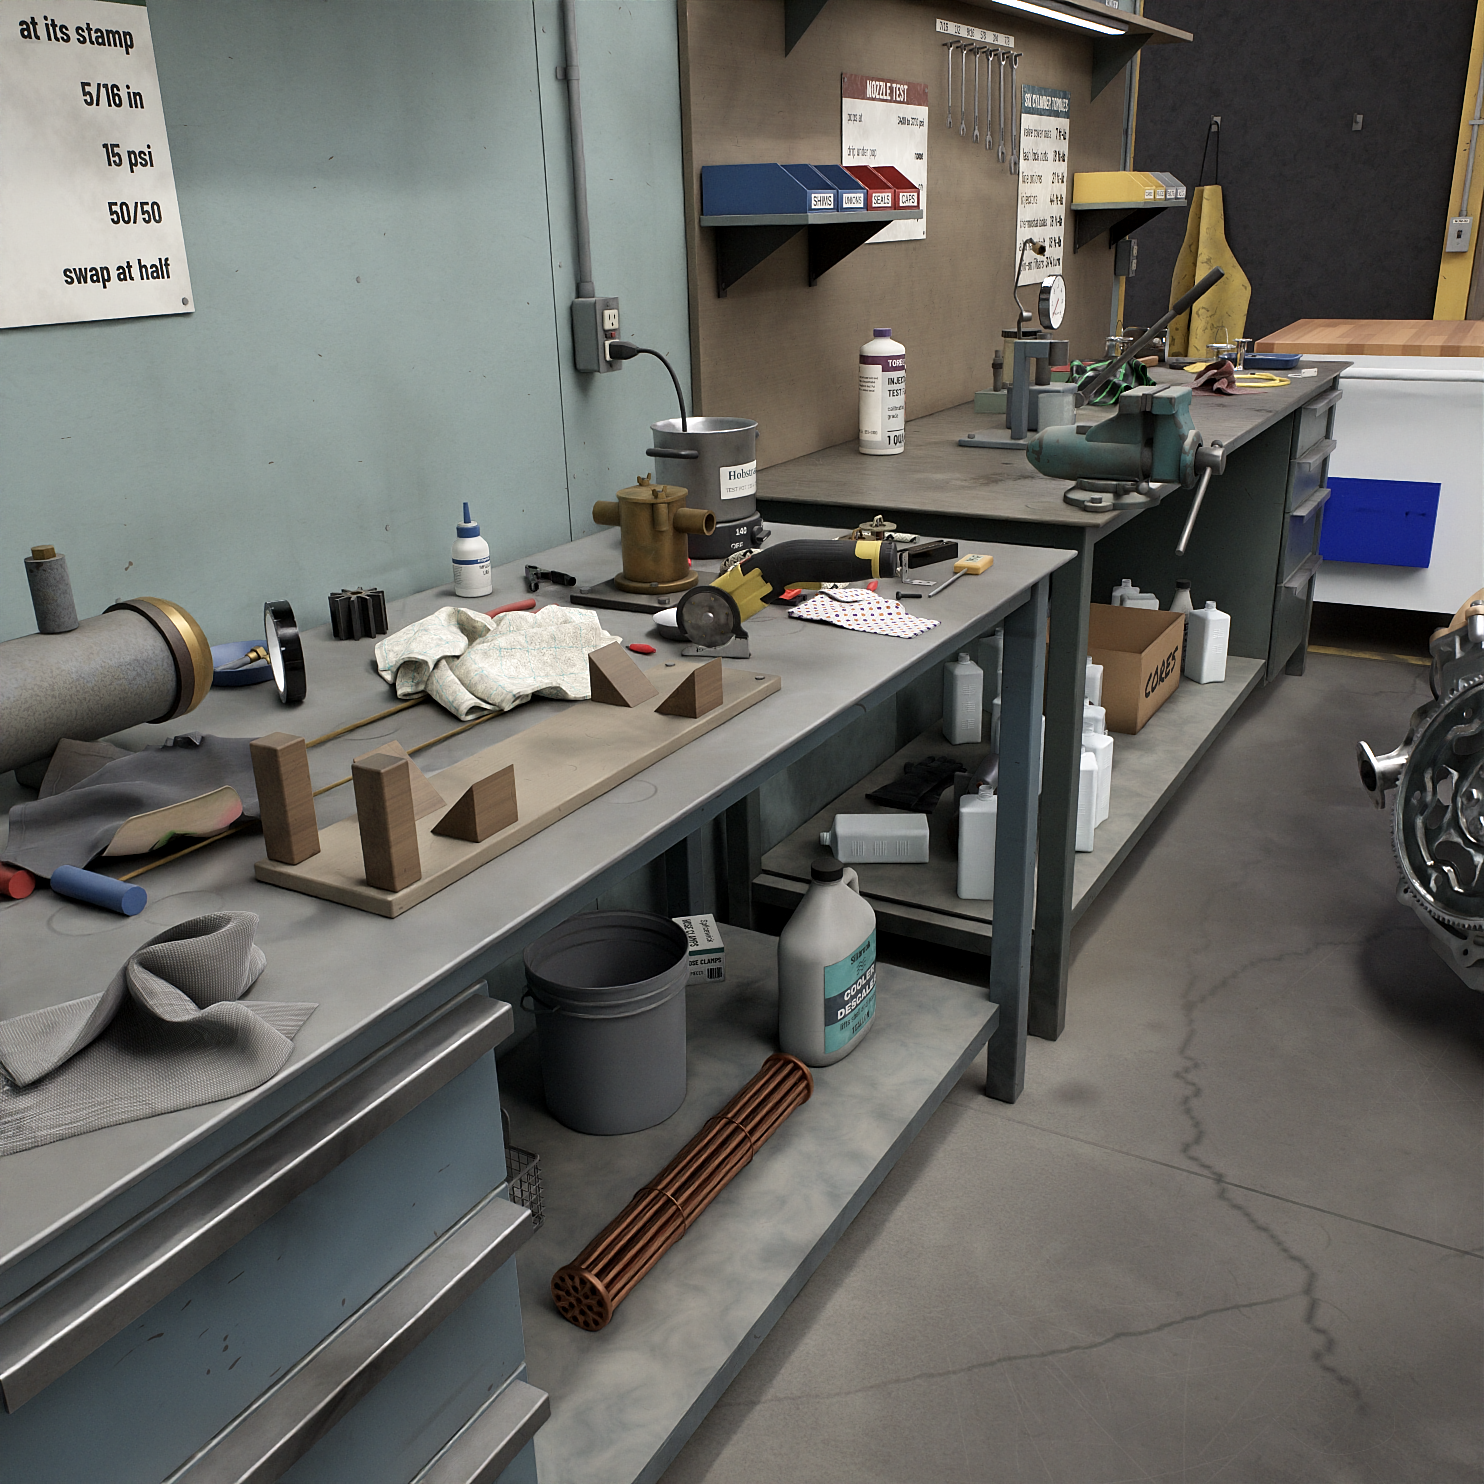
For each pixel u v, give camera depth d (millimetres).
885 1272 1965
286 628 1438
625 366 2251
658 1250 1699
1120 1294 1915
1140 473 2213
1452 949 2388
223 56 1533
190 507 1585
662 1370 1572
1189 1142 2219
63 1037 871
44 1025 895
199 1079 836
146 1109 811
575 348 2123
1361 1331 1844
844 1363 1813
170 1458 867
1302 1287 1920
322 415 1729
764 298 2547
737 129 2386
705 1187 1781
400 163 1776
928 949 2812
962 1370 1798
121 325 1477
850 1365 1810
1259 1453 1669
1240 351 3905
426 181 1819
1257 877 3074
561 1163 1918
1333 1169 2150
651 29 2175
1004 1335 1851
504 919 1021
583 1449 1475
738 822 2684
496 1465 1117
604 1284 1611
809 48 2548
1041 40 3500
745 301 2493
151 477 1536
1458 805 2411
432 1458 1105
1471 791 2379
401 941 994
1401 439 4210
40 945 1002
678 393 2088
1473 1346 1816
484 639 1511
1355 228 5285
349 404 1764
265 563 1688
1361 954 2753
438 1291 1023
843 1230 1831
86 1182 753
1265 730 3916
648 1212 1707
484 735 1384
